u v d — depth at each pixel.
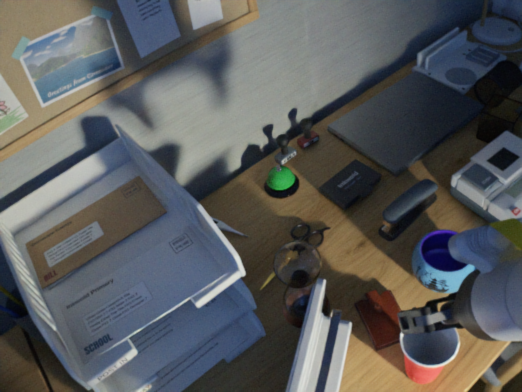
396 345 0.707
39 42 0.630
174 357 0.642
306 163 1.021
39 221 0.752
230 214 0.957
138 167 0.801
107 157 0.784
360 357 0.705
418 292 0.763
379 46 1.141
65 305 0.622
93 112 0.760
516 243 0.381
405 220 0.860
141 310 0.598
